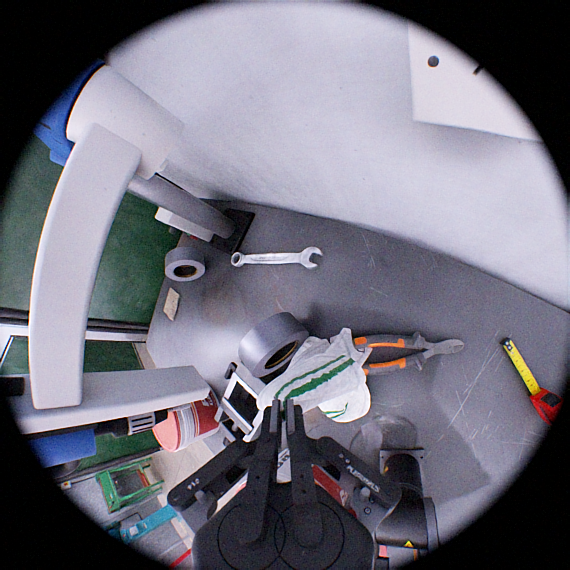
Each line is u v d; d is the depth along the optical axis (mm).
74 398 110
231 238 535
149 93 175
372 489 64
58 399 98
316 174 281
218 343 509
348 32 67
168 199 357
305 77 116
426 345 256
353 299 346
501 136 75
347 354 238
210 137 273
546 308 162
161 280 846
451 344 236
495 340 204
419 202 215
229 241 537
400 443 248
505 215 132
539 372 153
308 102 144
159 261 802
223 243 550
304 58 97
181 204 384
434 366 251
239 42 93
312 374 176
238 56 107
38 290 76
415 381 262
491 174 108
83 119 61
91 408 123
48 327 86
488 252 205
